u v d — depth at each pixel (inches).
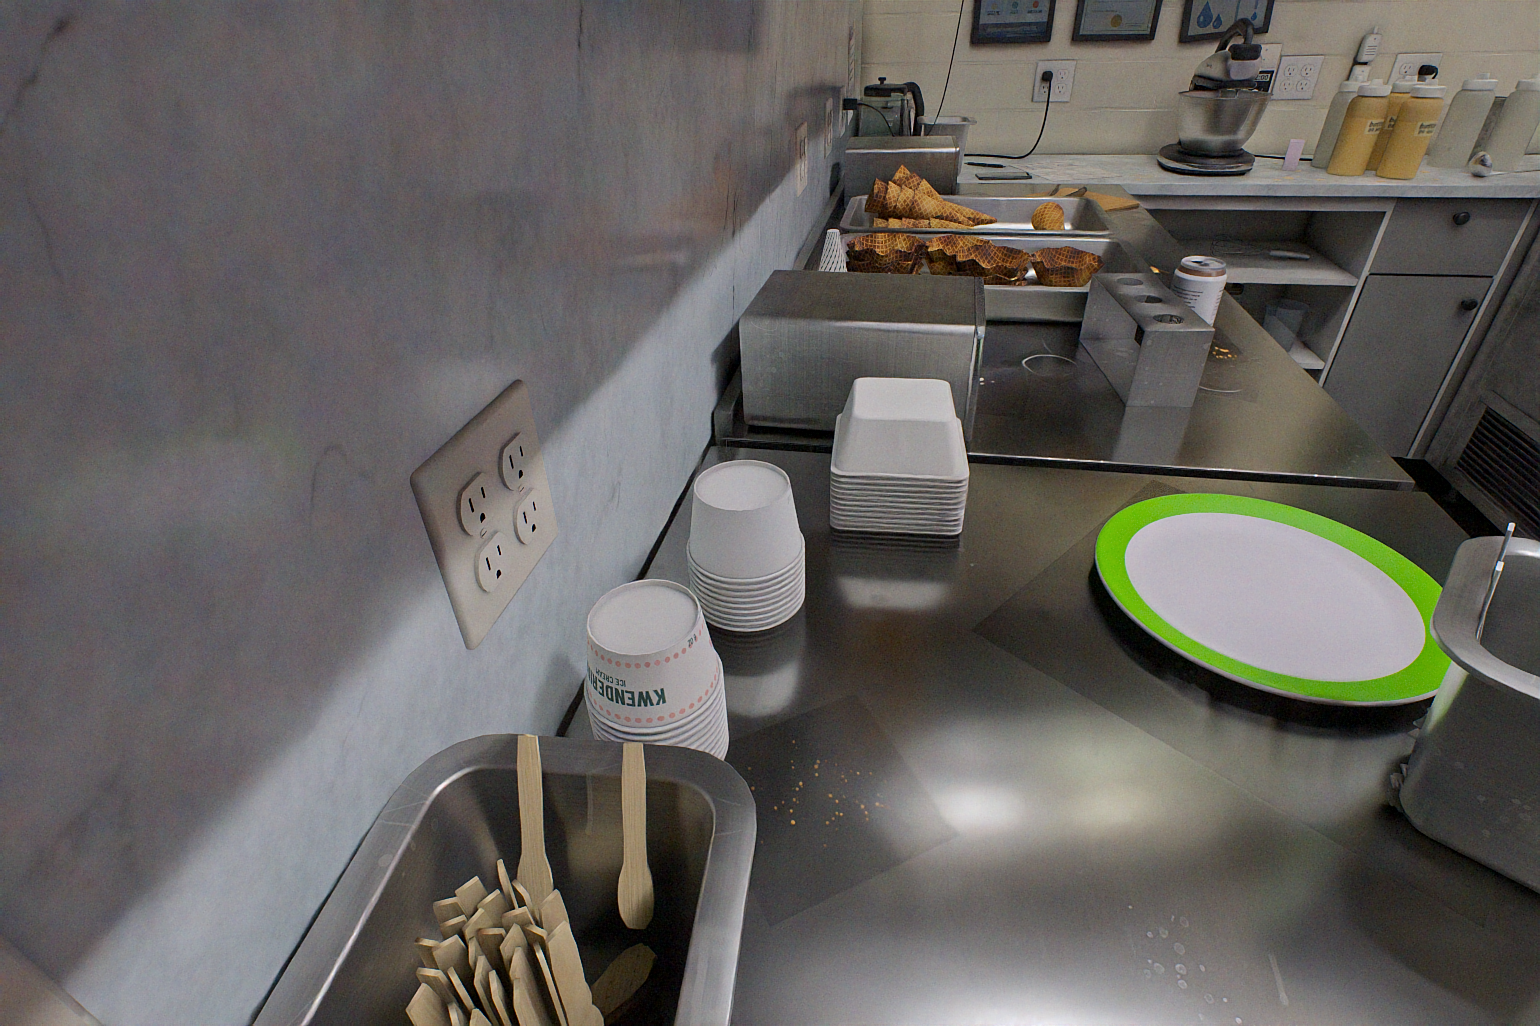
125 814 9.34
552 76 18.44
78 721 8.71
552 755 13.70
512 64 16.65
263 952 11.65
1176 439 34.76
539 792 13.42
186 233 9.54
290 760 11.89
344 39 11.86
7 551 7.88
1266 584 25.62
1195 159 83.77
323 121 11.57
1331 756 20.19
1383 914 16.72
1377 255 83.17
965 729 21.27
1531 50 85.13
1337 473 31.95
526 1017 9.55
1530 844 16.27
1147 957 16.11
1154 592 25.47
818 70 61.40
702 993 10.32
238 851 11.04
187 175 9.50
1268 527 28.13
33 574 8.14
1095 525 29.30
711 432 36.24
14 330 7.80
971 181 85.41
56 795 8.54
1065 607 25.41
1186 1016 15.16
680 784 13.24
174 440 9.60
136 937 9.60
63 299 8.22
